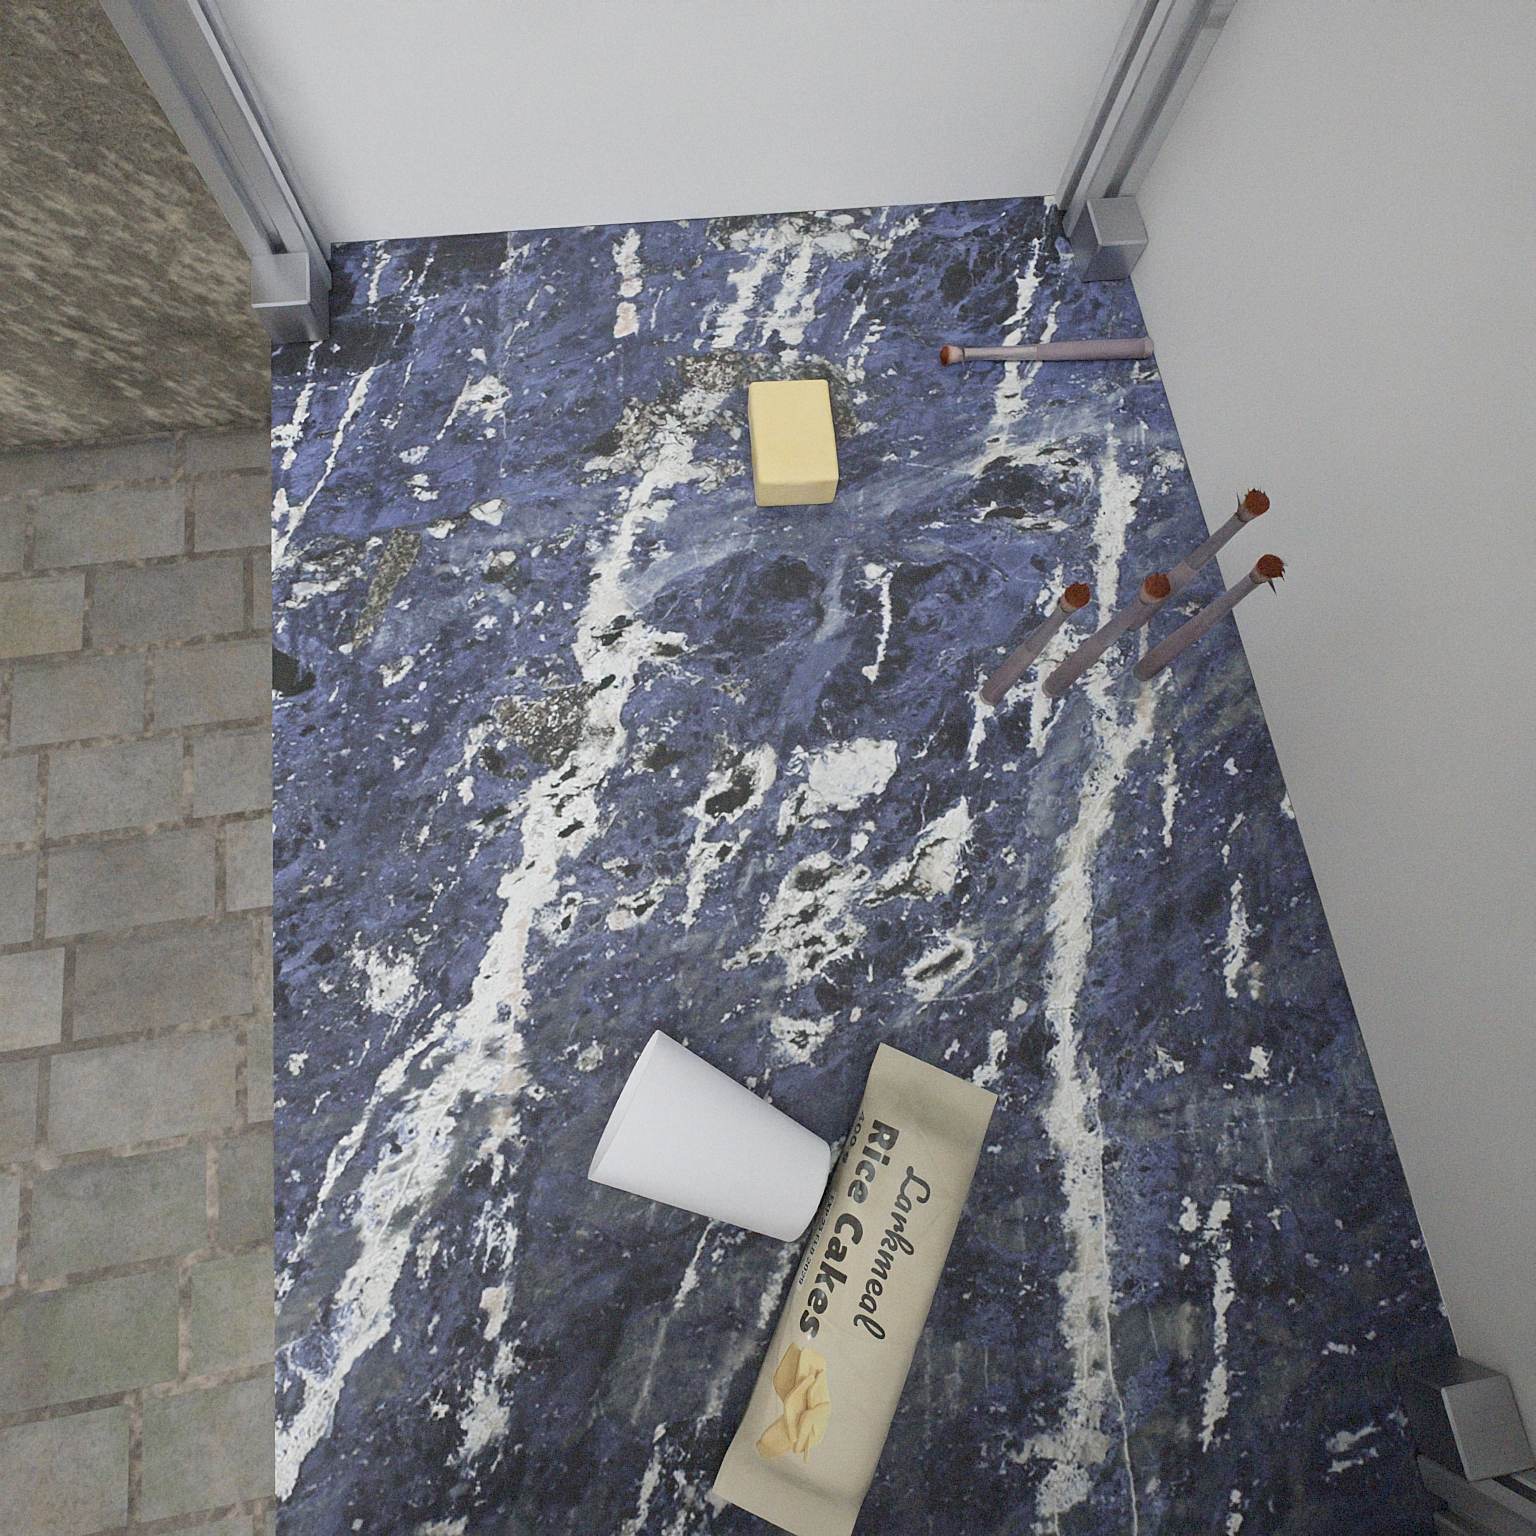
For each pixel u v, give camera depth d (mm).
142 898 1230
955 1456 480
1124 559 632
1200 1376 498
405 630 585
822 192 682
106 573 1354
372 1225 492
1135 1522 477
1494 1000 458
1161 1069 540
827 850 564
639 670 588
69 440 1410
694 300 668
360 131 587
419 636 585
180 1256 1122
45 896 1226
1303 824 581
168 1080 1172
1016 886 565
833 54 585
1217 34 566
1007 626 613
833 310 674
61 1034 1181
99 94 944
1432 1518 486
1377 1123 540
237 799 1274
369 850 546
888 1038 535
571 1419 474
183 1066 1177
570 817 559
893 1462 478
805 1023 535
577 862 552
